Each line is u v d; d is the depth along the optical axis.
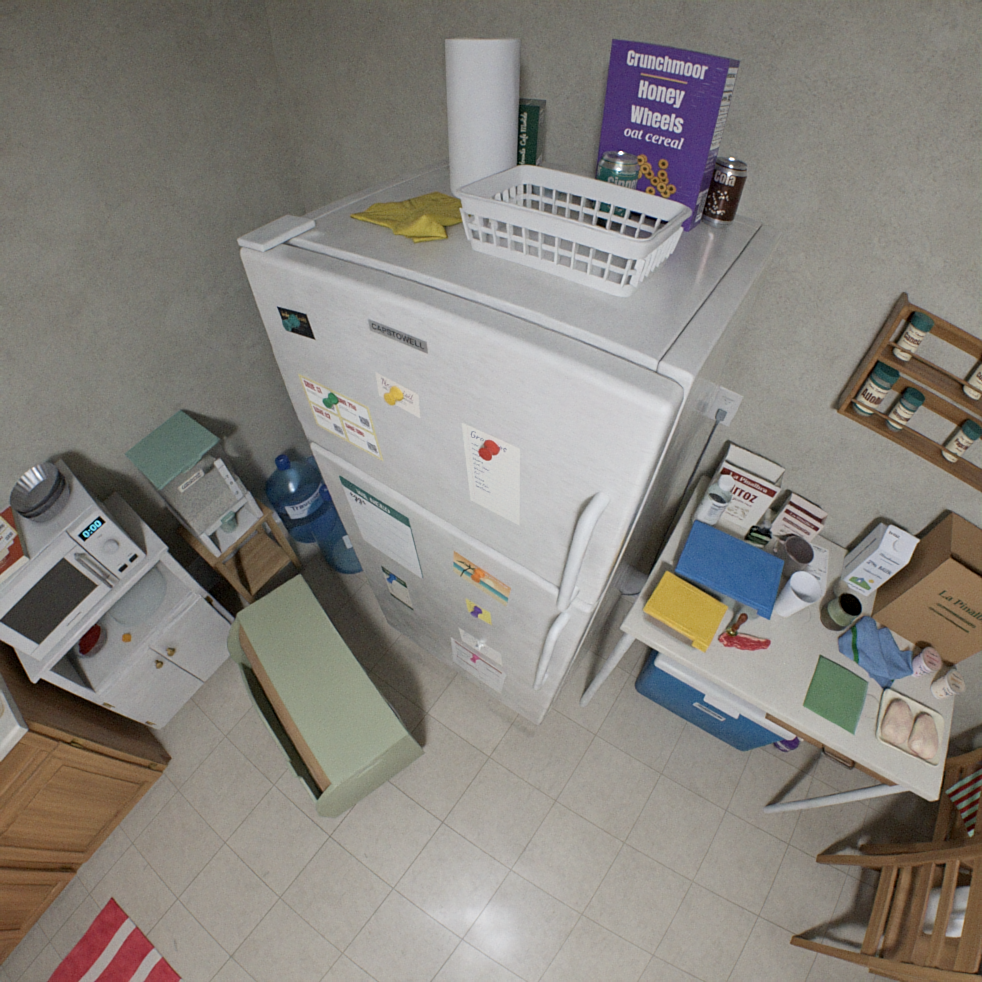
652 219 0.776
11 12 0.550
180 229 1.285
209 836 1.520
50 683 1.266
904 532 1.043
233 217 1.419
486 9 0.828
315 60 1.129
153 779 1.501
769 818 1.601
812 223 0.823
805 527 1.217
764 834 1.566
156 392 1.509
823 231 0.820
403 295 0.592
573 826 1.617
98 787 1.261
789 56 0.624
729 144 0.808
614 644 2.053
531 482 0.698
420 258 0.657
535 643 1.141
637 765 1.750
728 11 0.619
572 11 0.755
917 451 0.924
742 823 1.598
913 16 0.455
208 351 1.618
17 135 0.745
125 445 1.490
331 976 1.268
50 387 1.164
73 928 1.215
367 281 0.616
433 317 0.576
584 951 1.349
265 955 1.286
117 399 1.388
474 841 1.582
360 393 0.803
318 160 1.429
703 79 0.560
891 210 0.709
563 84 0.891
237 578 2.093
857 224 0.768
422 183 0.873
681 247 0.712
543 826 1.618
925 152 0.600
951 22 0.424
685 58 0.551
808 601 1.115
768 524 1.230
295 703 1.372
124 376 1.373
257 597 2.143
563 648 1.063
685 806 1.649
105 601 1.249
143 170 1.081
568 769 1.744
